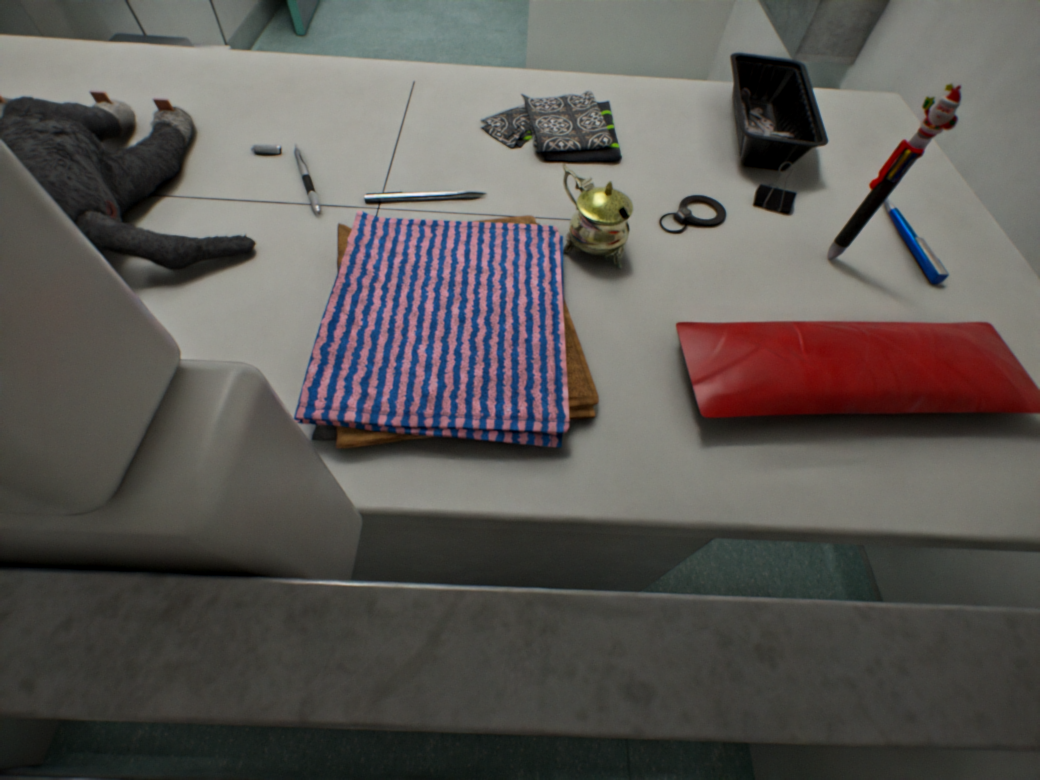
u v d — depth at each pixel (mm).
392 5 2676
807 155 628
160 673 142
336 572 239
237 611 152
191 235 497
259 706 139
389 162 579
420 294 436
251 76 669
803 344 396
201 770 881
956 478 389
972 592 815
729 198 572
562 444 389
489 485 367
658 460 385
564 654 149
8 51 675
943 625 159
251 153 576
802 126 602
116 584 154
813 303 486
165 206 519
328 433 375
